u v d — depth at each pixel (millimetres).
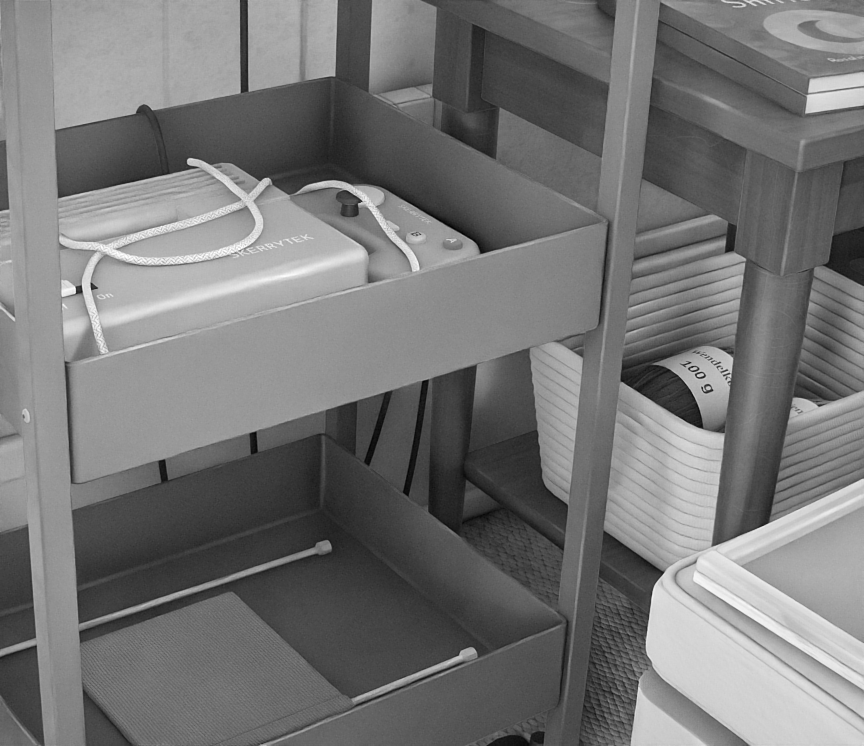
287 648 1261
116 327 981
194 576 1342
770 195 1043
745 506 1136
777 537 885
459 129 1273
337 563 1367
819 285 1440
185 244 1057
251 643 1263
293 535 1397
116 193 1113
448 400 1376
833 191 1048
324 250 1058
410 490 1594
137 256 1028
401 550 1352
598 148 1173
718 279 1450
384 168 1247
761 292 1070
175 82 1301
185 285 1010
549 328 1078
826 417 1238
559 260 1060
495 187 1152
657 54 1110
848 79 1034
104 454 922
